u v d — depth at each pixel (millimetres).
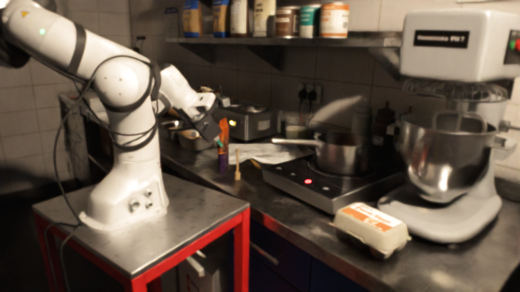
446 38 698
